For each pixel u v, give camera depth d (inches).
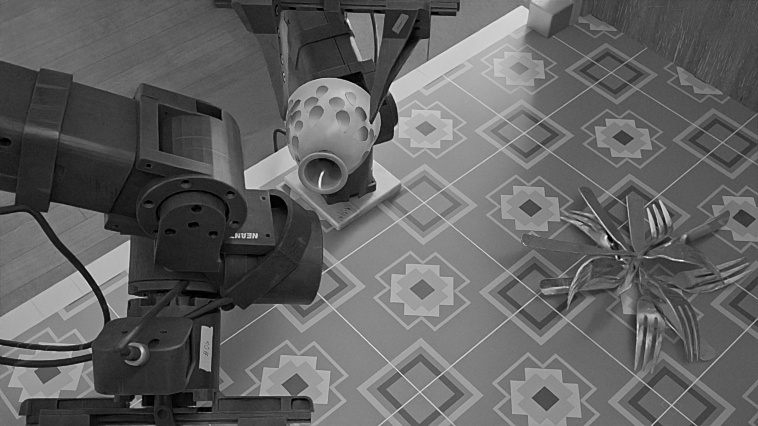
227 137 19.50
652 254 31.87
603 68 40.78
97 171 17.82
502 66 40.75
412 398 29.69
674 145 37.63
